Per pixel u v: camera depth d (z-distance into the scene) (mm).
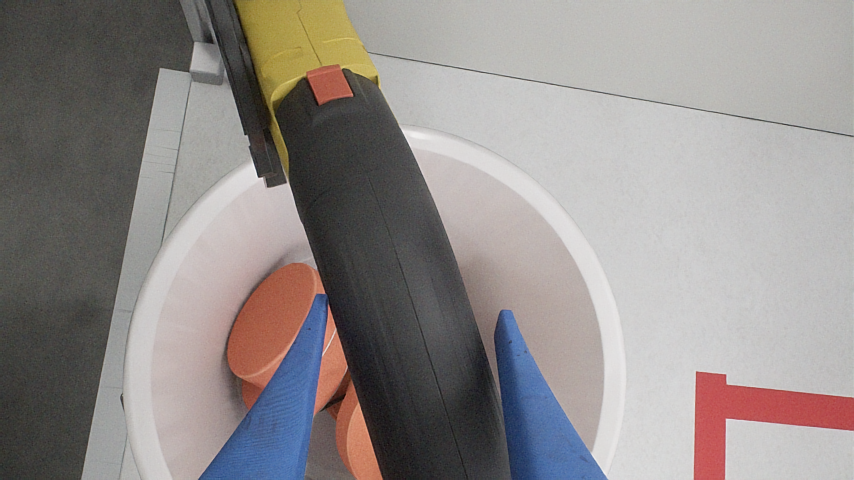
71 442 1378
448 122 697
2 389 1374
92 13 1535
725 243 725
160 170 644
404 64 700
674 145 735
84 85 1504
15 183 1446
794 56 616
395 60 699
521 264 486
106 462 594
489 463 184
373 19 630
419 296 185
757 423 696
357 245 187
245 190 393
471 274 576
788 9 545
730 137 748
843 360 724
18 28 1502
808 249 740
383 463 192
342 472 620
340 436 503
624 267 701
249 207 422
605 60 660
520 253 477
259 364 512
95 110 1499
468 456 182
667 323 698
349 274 188
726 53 623
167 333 394
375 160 196
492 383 195
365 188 191
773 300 722
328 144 199
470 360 189
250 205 420
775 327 717
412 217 191
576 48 643
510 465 171
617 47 633
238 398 611
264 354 515
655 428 677
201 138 653
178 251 378
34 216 1440
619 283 697
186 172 645
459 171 433
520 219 444
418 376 183
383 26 641
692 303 707
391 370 184
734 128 751
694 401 689
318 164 198
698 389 691
